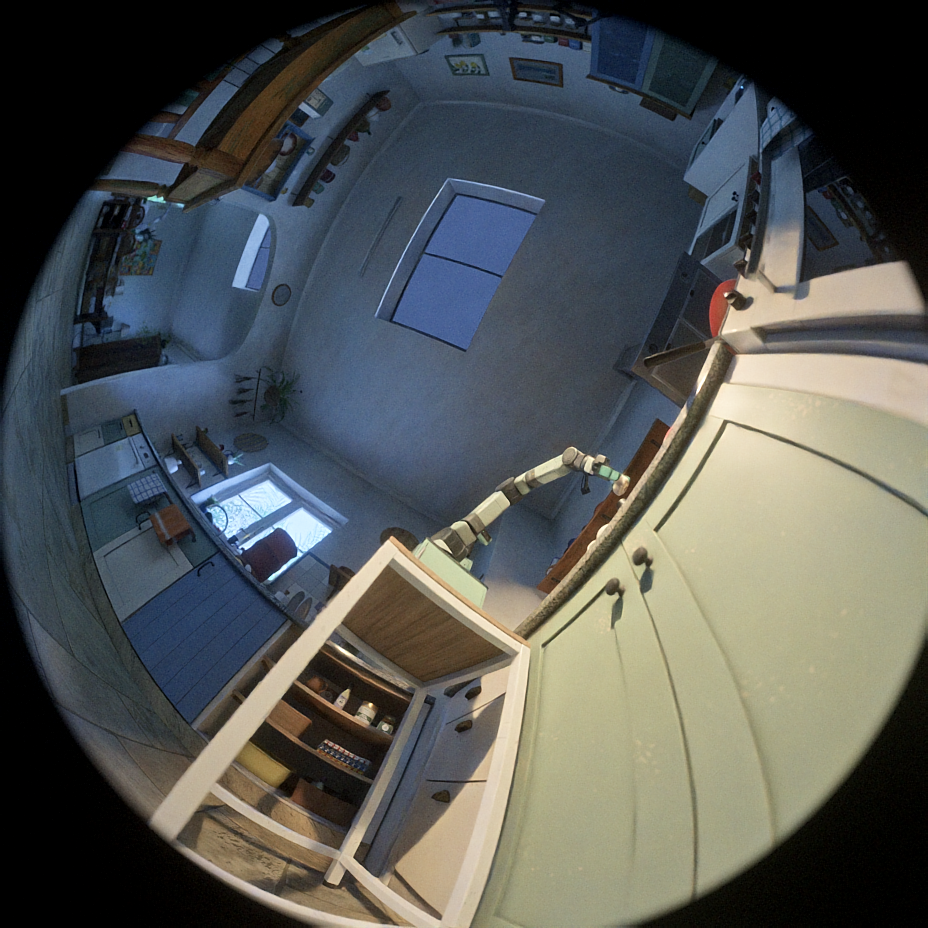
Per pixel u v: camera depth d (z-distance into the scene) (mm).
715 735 98
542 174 1674
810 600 92
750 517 216
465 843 170
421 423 2938
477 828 159
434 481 3134
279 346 2822
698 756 95
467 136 1554
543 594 1772
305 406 3230
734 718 95
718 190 603
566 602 571
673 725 150
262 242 2788
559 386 2494
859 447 69
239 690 617
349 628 678
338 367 2937
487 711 545
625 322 2123
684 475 383
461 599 523
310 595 1663
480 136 1535
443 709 842
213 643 650
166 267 2381
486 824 162
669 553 346
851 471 80
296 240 1976
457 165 1778
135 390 1081
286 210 1541
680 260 783
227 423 2559
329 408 3148
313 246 2258
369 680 959
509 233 2309
